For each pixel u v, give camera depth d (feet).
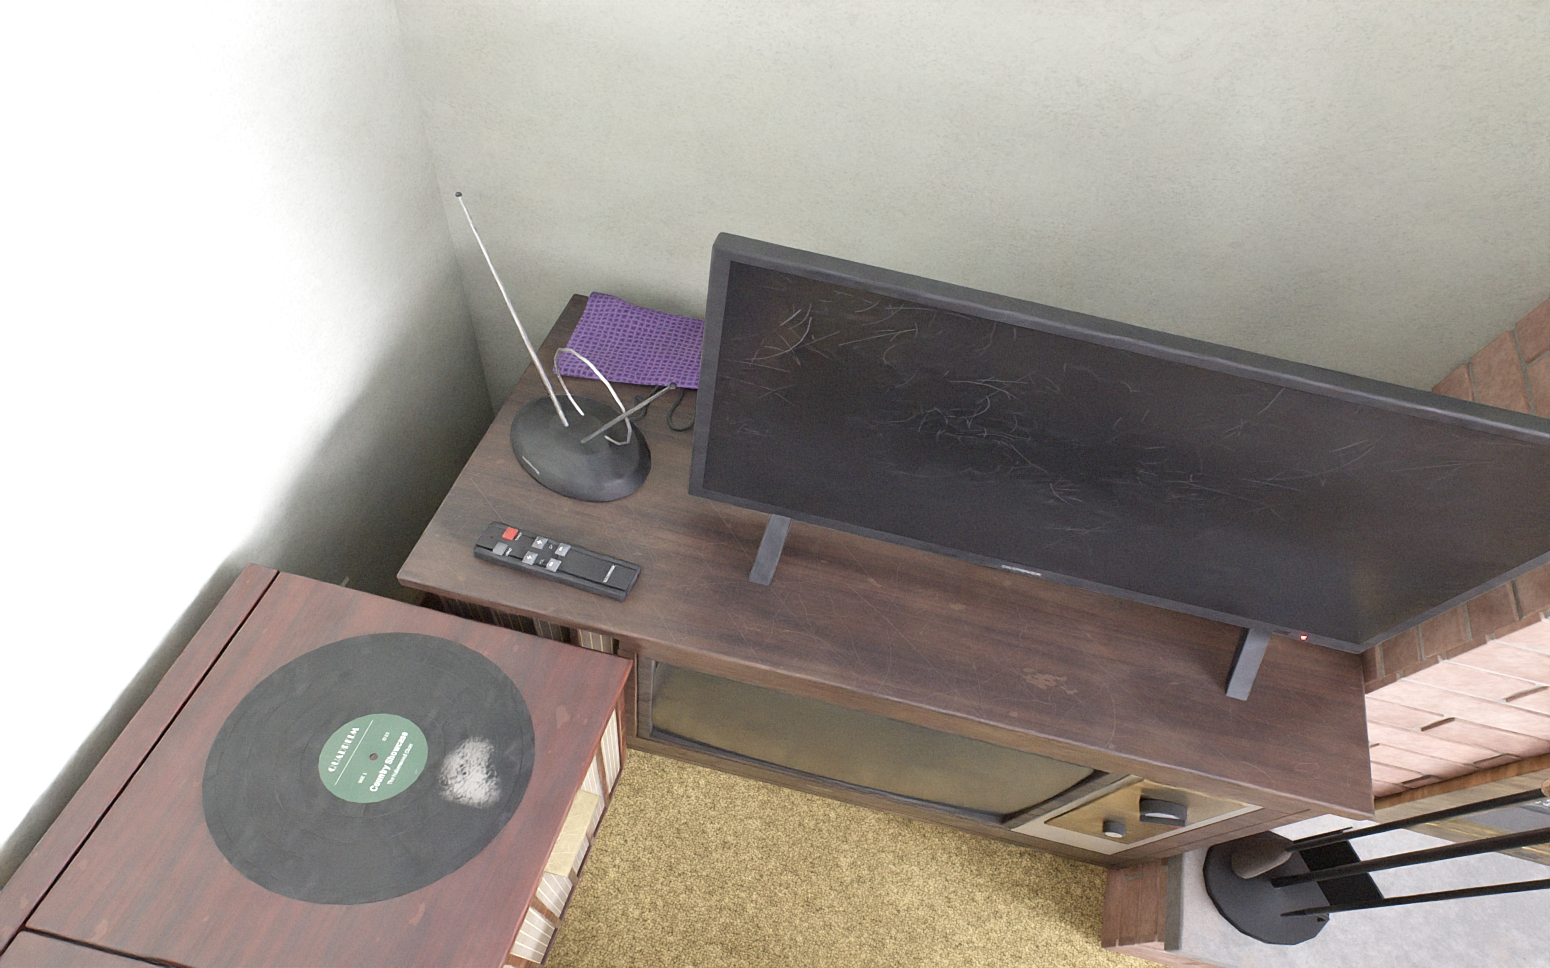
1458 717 3.637
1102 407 2.590
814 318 2.547
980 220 3.697
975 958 5.021
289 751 3.155
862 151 3.544
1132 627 3.614
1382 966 4.305
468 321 5.034
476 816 3.094
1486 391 3.552
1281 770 3.334
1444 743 3.867
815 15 3.117
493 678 3.373
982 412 2.731
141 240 2.668
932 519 3.316
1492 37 2.708
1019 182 3.501
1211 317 3.852
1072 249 3.716
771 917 5.041
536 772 3.202
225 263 3.037
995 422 2.757
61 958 2.762
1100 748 3.319
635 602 3.471
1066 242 3.693
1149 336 2.365
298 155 3.210
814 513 3.473
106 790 3.035
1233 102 3.044
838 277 2.395
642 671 3.875
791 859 5.224
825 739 4.102
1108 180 3.405
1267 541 2.961
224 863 2.945
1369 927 4.398
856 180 3.668
